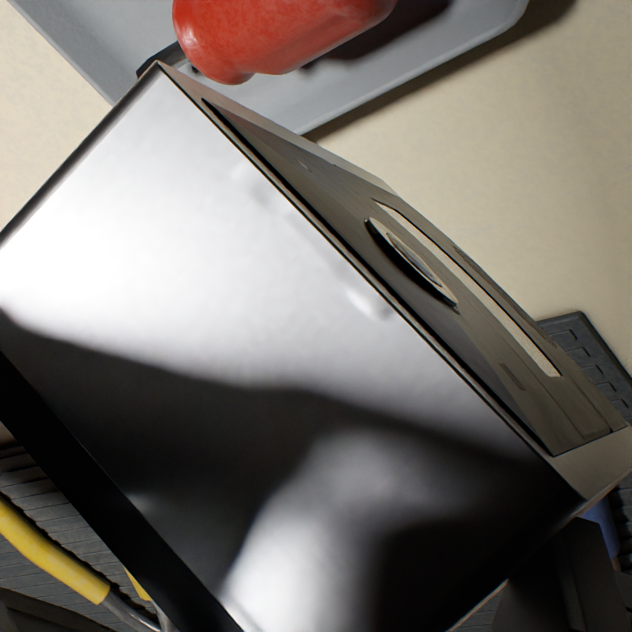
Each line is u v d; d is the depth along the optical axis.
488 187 0.456
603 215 0.447
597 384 0.492
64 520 0.682
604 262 0.459
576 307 0.477
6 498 0.690
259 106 0.461
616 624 0.155
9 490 0.682
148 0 0.451
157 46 0.463
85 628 0.128
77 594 0.726
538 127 0.433
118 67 0.465
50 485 0.667
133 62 0.466
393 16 0.421
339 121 0.460
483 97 0.433
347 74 0.435
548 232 0.460
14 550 0.721
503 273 0.479
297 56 0.400
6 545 0.719
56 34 0.455
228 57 0.406
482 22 0.397
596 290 0.469
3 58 0.496
